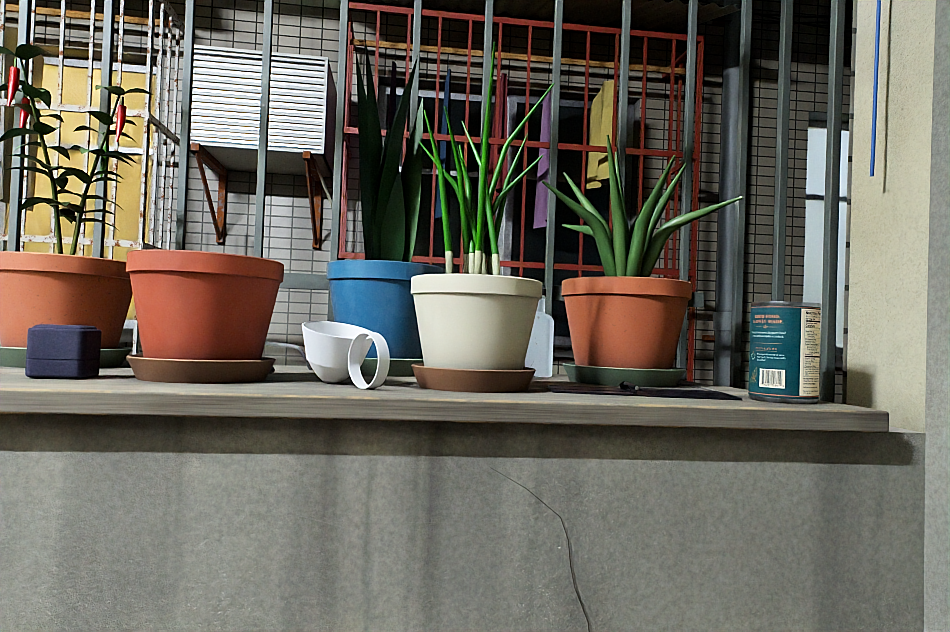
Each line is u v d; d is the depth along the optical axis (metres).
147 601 0.566
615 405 0.601
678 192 3.385
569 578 0.610
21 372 0.699
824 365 0.792
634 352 0.833
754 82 3.448
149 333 0.649
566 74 3.327
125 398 0.550
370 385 0.637
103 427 0.565
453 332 0.659
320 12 3.186
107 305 0.810
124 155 0.840
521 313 0.671
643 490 0.621
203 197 3.100
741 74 1.018
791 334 0.672
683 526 0.625
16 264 0.756
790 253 3.451
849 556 0.644
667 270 2.919
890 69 0.730
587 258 3.420
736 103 3.289
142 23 2.830
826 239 0.798
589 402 0.601
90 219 0.853
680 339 1.113
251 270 0.657
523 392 0.679
